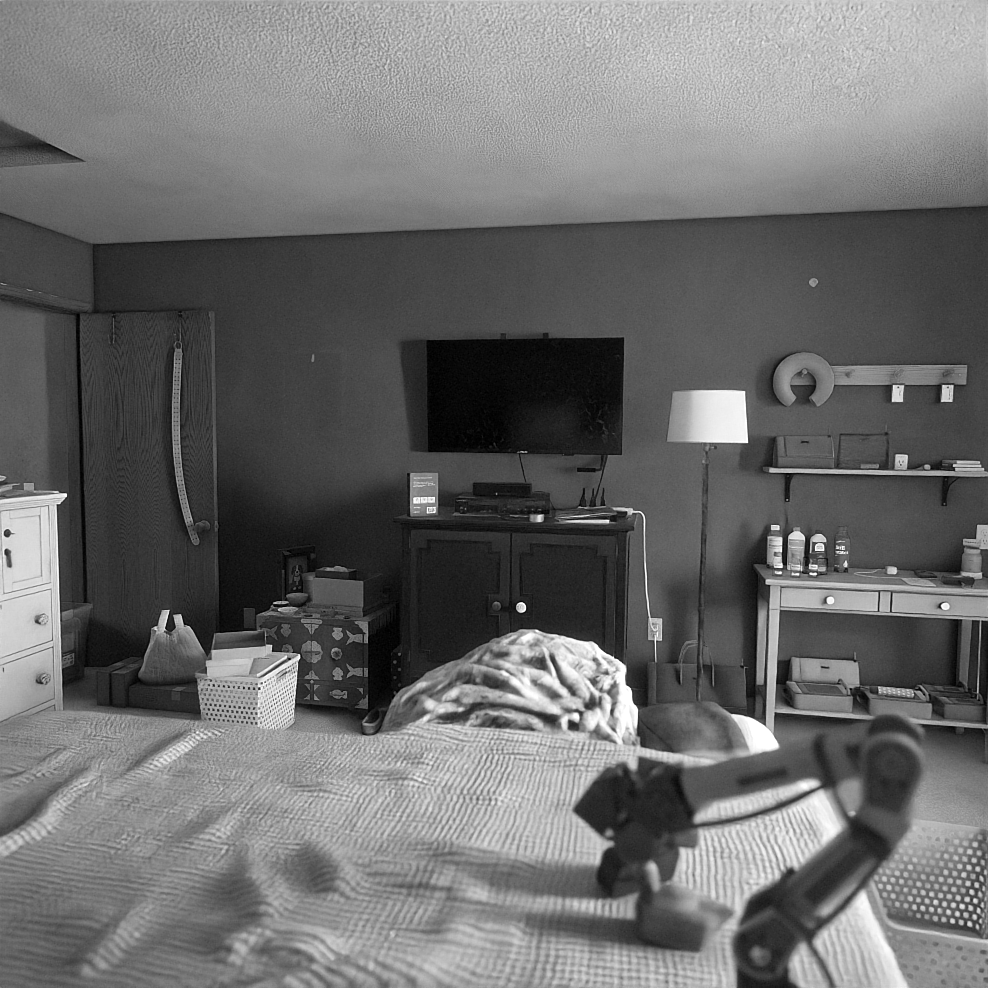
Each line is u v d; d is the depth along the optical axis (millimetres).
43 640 2972
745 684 3677
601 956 1074
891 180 3158
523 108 2504
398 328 4075
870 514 3680
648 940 1101
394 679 3810
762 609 3747
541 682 2016
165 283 4323
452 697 2036
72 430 4404
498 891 1224
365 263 4085
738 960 910
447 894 1205
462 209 3633
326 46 2117
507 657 2076
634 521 3315
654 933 1094
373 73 2272
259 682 3300
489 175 3153
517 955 1076
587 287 3866
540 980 1025
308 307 4166
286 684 3549
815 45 2081
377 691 3824
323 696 3744
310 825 1424
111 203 3601
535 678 2019
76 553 4457
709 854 1343
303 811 1471
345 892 1206
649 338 3824
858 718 3378
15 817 1439
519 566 3276
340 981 993
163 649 3855
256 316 4229
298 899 1196
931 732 3633
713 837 1397
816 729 3654
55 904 1176
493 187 3305
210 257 4258
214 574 4252
